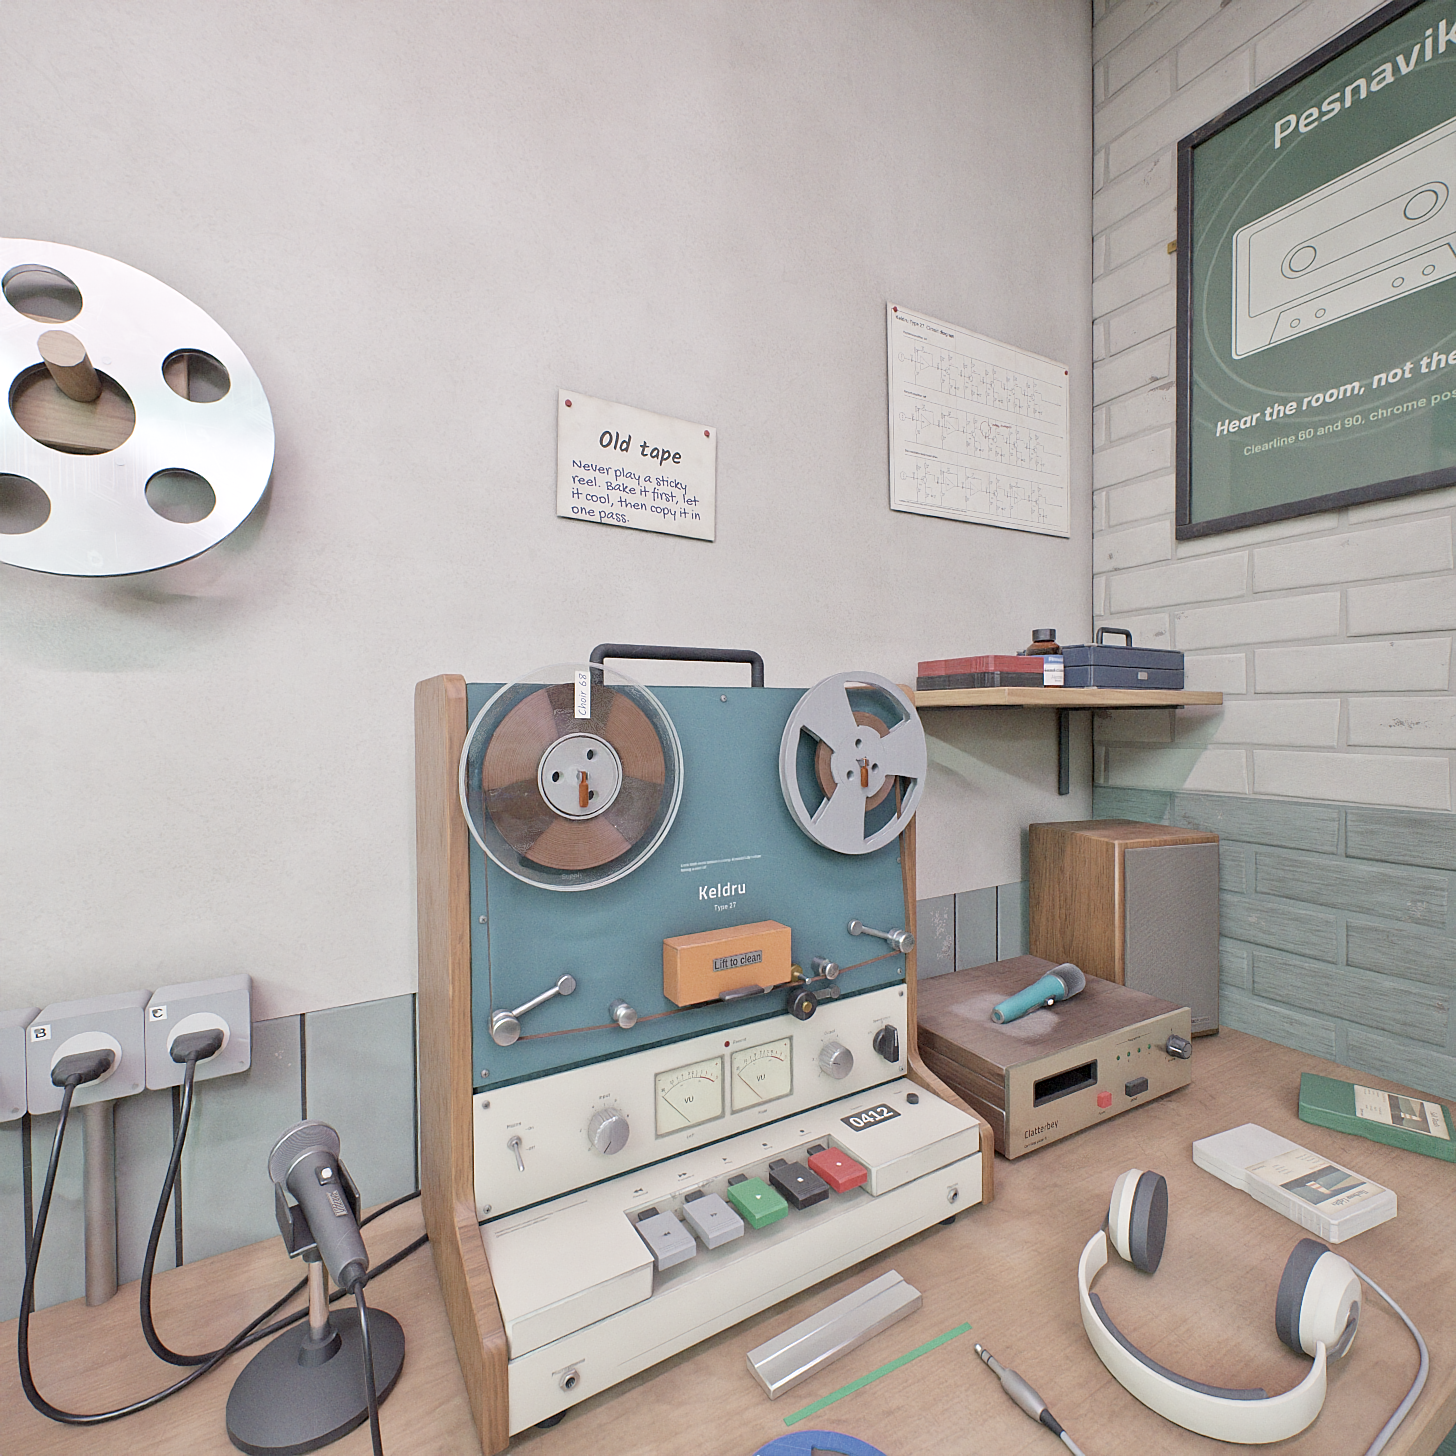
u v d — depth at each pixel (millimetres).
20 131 584
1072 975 946
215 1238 657
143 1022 594
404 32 726
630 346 851
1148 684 1073
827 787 692
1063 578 1263
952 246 1118
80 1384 523
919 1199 649
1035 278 1218
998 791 1182
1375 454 955
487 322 769
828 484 1001
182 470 608
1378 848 963
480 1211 551
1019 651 1090
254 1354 547
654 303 866
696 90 892
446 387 749
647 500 859
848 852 703
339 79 697
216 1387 520
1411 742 933
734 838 665
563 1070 586
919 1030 879
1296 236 1027
